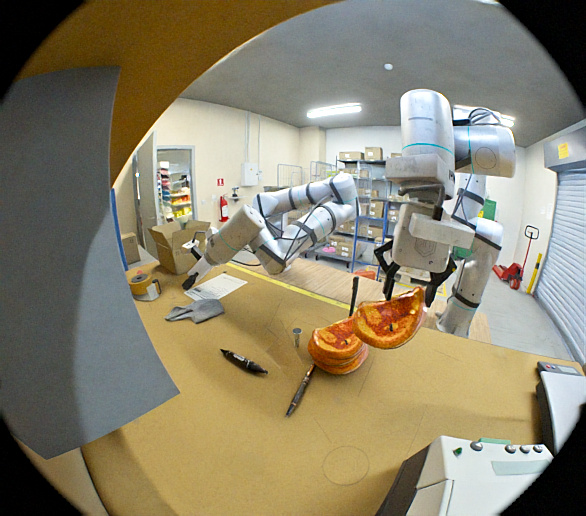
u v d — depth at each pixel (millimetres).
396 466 155
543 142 1040
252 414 275
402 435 207
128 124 110
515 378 202
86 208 54
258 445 217
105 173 57
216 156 3323
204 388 316
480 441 86
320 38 1198
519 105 835
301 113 3772
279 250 642
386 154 4243
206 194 3395
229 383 337
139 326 85
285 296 670
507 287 2132
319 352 357
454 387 265
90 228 58
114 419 64
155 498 81
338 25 944
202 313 551
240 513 99
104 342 67
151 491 90
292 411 284
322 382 346
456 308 517
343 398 305
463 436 156
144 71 52
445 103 191
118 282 74
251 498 126
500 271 2593
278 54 1540
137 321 84
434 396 263
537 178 1559
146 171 1905
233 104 3055
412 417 235
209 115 2892
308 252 3596
